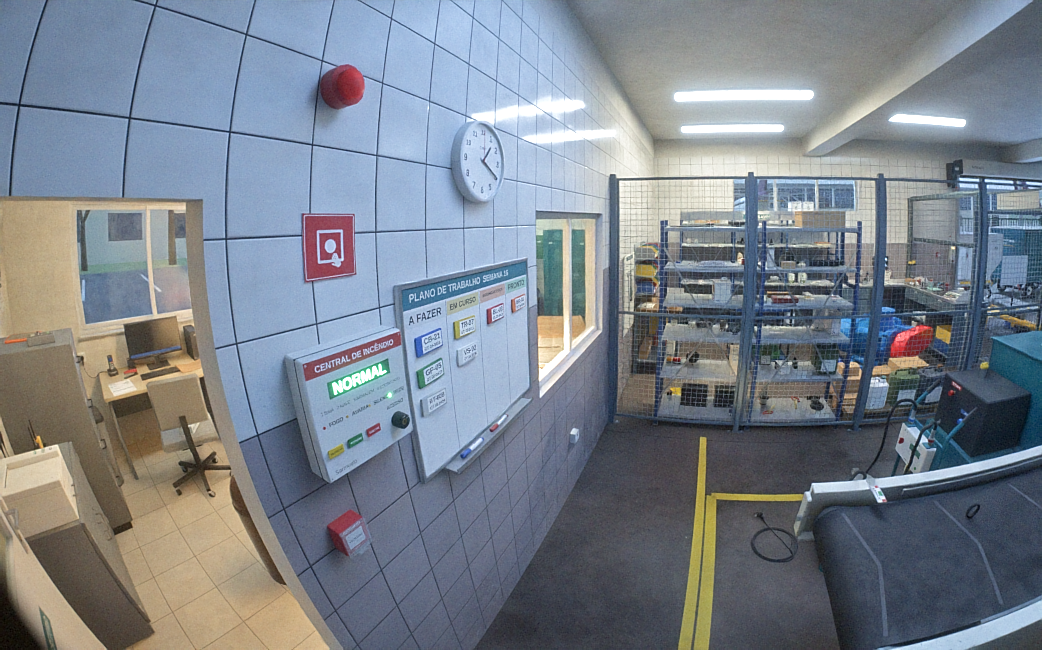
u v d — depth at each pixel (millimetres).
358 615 562
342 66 681
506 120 1521
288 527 492
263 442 503
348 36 729
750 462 2480
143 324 1686
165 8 308
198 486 1407
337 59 710
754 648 901
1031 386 992
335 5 673
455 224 1203
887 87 2610
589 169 2695
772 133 5636
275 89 568
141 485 1085
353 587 589
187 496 1263
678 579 1439
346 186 774
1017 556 338
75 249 1224
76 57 180
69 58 168
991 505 587
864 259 5444
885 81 2630
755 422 2932
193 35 375
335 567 565
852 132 3914
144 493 1042
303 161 654
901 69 2307
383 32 837
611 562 1611
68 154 197
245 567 997
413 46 957
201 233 446
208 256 451
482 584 1148
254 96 524
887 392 2753
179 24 343
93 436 732
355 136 791
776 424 2849
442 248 1136
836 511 902
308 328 659
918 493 819
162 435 1299
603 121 3089
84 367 1139
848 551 708
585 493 2277
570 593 1381
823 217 2846
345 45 726
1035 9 800
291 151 623
